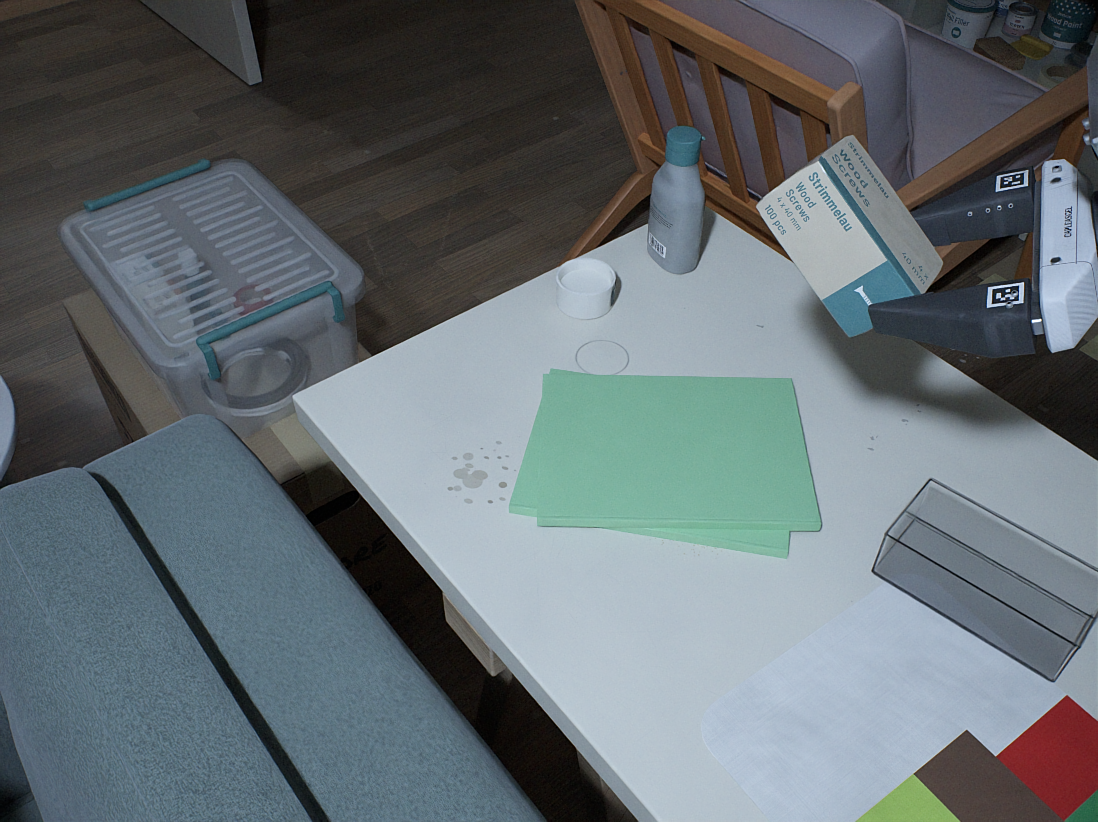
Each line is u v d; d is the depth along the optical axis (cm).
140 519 81.7
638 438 89.0
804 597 79.7
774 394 92.8
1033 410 200.0
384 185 254.4
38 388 203.5
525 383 96.4
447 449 90.5
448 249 235.9
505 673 107.3
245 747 64.4
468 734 70.6
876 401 94.9
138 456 86.7
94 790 64.6
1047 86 221.8
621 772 69.7
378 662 72.8
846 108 145.4
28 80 292.0
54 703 68.3
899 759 70.3
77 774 65.7
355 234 240.0
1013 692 73.8
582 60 300.7
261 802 61.7
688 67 182.1
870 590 80.2
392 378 96.8
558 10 324.2
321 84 290.3
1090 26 232.4
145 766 62.4
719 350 99.7
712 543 82.8
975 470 89.0
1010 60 226.4
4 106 281.7
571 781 147.2
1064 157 199.0
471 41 309.0
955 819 67.3
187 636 70.4
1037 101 180.8
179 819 60.2
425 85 289.9
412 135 271.0
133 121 275.9
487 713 120.3
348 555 153.9
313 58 301.3
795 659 75.7
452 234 240.0
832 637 77.1
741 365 98.2
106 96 285.5
